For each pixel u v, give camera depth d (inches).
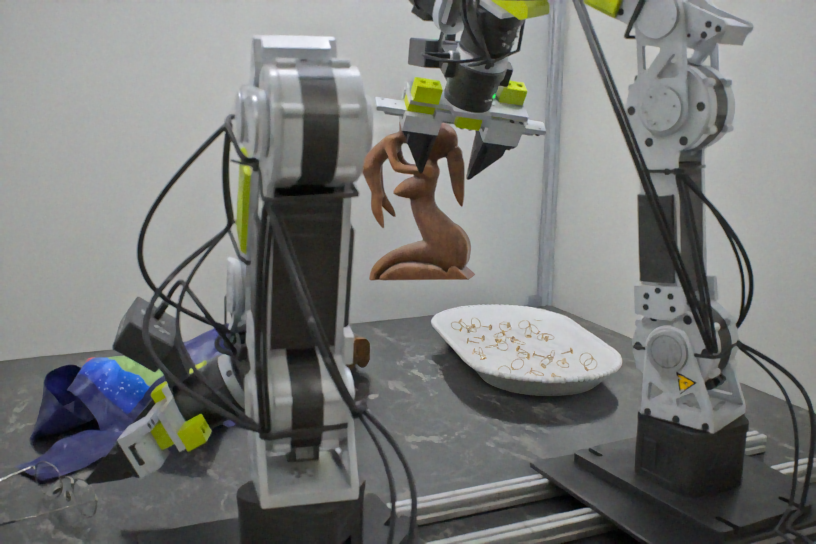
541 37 67.15
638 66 35.77
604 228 64.71
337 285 29.42
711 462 36.71
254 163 28.57
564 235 68.93
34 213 55.22
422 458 43.56
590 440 45.92
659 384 37.17
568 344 59.50
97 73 55.18
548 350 59.15
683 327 36.46
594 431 47.05
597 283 65.87
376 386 52.99
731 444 37.08
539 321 63.77
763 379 52.93
